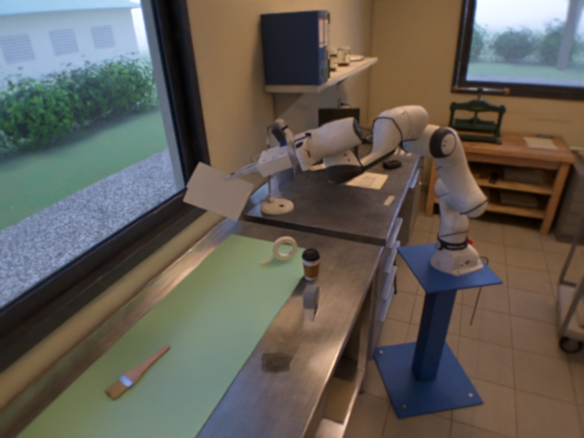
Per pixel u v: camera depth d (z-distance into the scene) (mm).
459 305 2475
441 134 1188
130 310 1218
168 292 1338
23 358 916
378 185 2043
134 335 1155
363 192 1978
